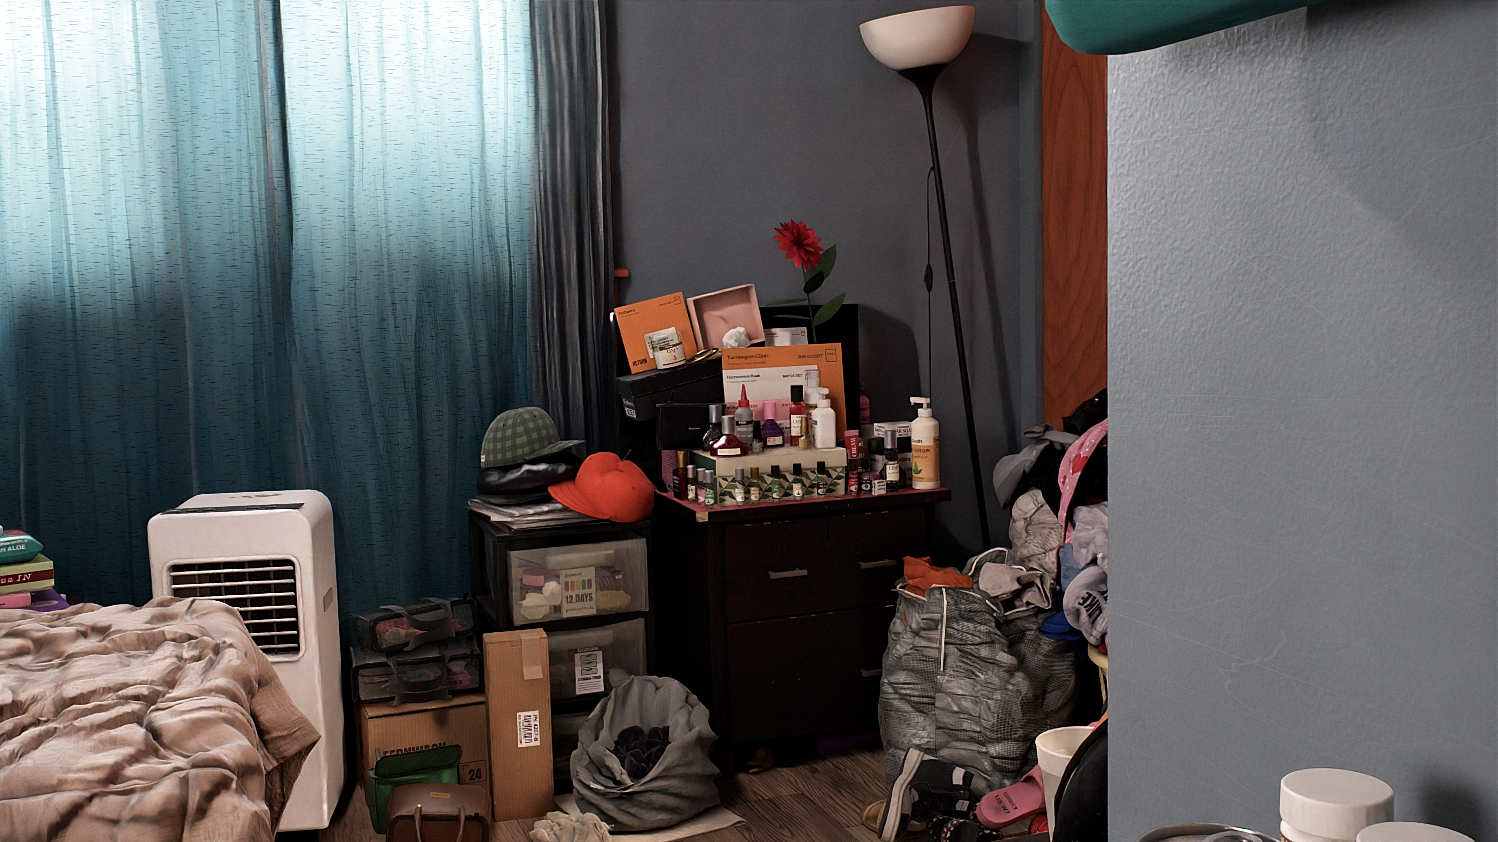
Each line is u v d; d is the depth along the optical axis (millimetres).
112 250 3233
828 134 3914
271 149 3346
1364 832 626
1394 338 738
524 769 3149
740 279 3862
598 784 3084
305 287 3336
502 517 3274
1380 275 745
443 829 2951
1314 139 782
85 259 3208
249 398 3332
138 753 1767
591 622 3289
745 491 3326
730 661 3309
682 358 3466
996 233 4122
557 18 3513
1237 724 870
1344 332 770
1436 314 713
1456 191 697
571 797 3264
